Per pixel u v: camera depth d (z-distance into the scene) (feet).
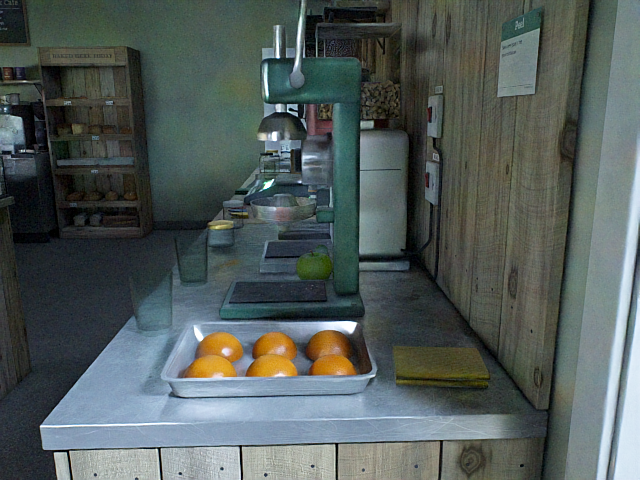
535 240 2.203
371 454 2.250
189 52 18.561
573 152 1.980
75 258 16.082
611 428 1.770
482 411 2.233
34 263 15.576
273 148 15.327
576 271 2.020
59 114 18.483
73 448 2.186
